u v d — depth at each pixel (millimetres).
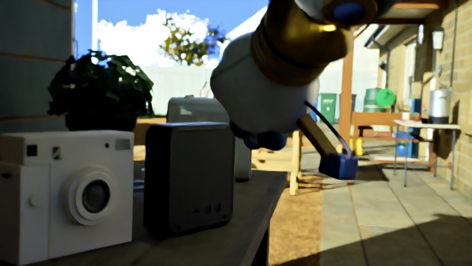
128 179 652
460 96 7108
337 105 21409
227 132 741
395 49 14162
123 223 651
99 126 1090
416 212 5520
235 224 766
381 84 17961
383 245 4272
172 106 1113
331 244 4240
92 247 623
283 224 4824
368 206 5724
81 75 1070
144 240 672
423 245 4319
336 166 460
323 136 473
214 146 724
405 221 5106
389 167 8837
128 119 1118
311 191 6461
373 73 21164
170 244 659
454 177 7208
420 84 10141
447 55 8002
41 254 579
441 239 4523
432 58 9672
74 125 1100
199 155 705
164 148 667
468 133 6414
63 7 1405
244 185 1079
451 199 6294
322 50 384
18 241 561
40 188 572
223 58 480
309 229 4676
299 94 457
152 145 678
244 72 454
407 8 8232
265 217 821
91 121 1088
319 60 396
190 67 22029
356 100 21310
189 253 625
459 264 3879
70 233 602
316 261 3804
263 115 465
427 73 9700
